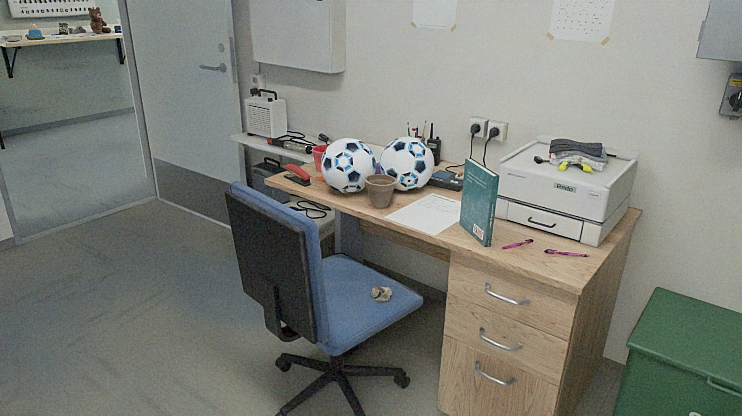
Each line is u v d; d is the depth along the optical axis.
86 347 2.300
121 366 2.194
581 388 1.960
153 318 2.498
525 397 1.698
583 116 1.953
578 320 1.560
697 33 1.659
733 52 1.335
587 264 1.554
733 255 1.792
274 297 1.648
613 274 1.847
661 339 1.645
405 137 1.982
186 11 2.922
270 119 2.702
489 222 1.607
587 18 1.839
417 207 1.905
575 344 1.625
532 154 1.851
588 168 1.684
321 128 2.806
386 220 1.805
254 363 2.225
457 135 2.308
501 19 2.028
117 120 5.695
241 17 2.917
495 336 1.695
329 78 2.661
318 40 2.468
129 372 2.163
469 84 2.196
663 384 1.619
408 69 2.357
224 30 2.793
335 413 1.981
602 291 1.759
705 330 1.691
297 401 1.918
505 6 2.003
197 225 3.407
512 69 2.063
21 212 3.541
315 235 1.437
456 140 2.319
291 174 2.168
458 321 1.771
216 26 2.819
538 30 1.956
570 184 1.636
